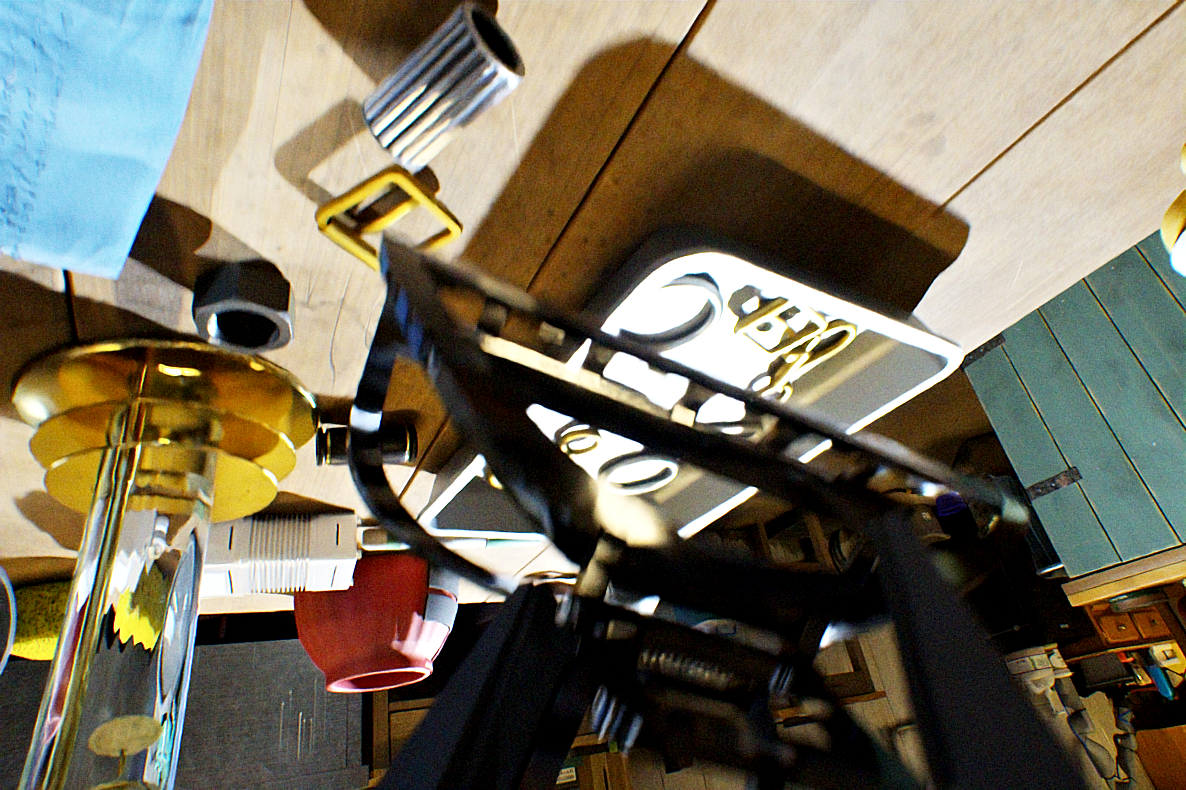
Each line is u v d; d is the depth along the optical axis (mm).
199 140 206
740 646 78
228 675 1510
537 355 106
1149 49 244
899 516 76
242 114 201
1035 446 1436
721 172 256
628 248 283
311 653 531
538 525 76
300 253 252
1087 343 1371
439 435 392
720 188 263
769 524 3428
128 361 277
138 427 278
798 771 57
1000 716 51
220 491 312
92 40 166
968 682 54
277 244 246
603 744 1974
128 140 189
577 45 202
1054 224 324
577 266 287
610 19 197
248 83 193
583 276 293
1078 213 320
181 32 168
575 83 213
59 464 268
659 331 333
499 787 70
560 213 259
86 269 221
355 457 102
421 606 537
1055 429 1406
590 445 420
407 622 527
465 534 439
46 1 158
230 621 1902
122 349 272
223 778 1416
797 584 82
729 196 268
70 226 206
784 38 212
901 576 67
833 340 372
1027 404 1460
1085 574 1339
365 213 241
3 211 199
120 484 265
